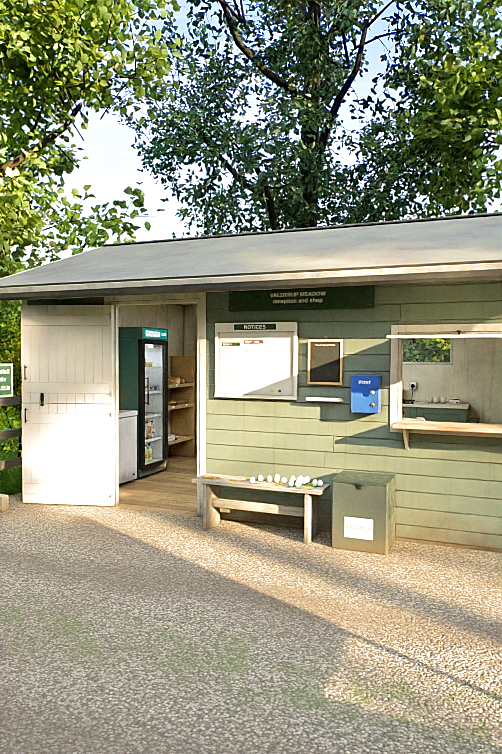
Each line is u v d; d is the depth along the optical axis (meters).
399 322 4.822
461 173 11.456
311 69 12.718
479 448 4.619
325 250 5.378
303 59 12.308
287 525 5.258
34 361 5.947
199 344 5.516
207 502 5.130
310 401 5.128
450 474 4.706
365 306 4.894
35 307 5.927
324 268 4.612
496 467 4.575
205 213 12.756
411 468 4.819
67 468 5.947
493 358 7.618
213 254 6.000
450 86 10.289
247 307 5.294
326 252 5.273
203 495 5.111
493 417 7.639
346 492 4.623
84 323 5.872
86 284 5.459
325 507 5.106
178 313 9.154
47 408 5.949
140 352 7.168
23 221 8.942
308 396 5.134
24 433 5.985
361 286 4.902
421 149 11.273
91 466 5.918
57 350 5.917
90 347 5.878
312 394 5.119
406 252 4.800
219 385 5.429
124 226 10.267
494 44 11.428
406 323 4.801
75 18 8.778
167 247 6.954
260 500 5.334
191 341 9.268
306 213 12.495
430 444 4.758
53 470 5.964
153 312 8.492
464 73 10.286
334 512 4.664
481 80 10.201
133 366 7.212
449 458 4.706
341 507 4.641
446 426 4.498
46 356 5.931
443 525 4.739
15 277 6.247
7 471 7.333
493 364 7.620
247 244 6.356
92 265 6.355
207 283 4.873
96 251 7.457
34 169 11.029
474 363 7.706
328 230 6.575
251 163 10.492
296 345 5.118
